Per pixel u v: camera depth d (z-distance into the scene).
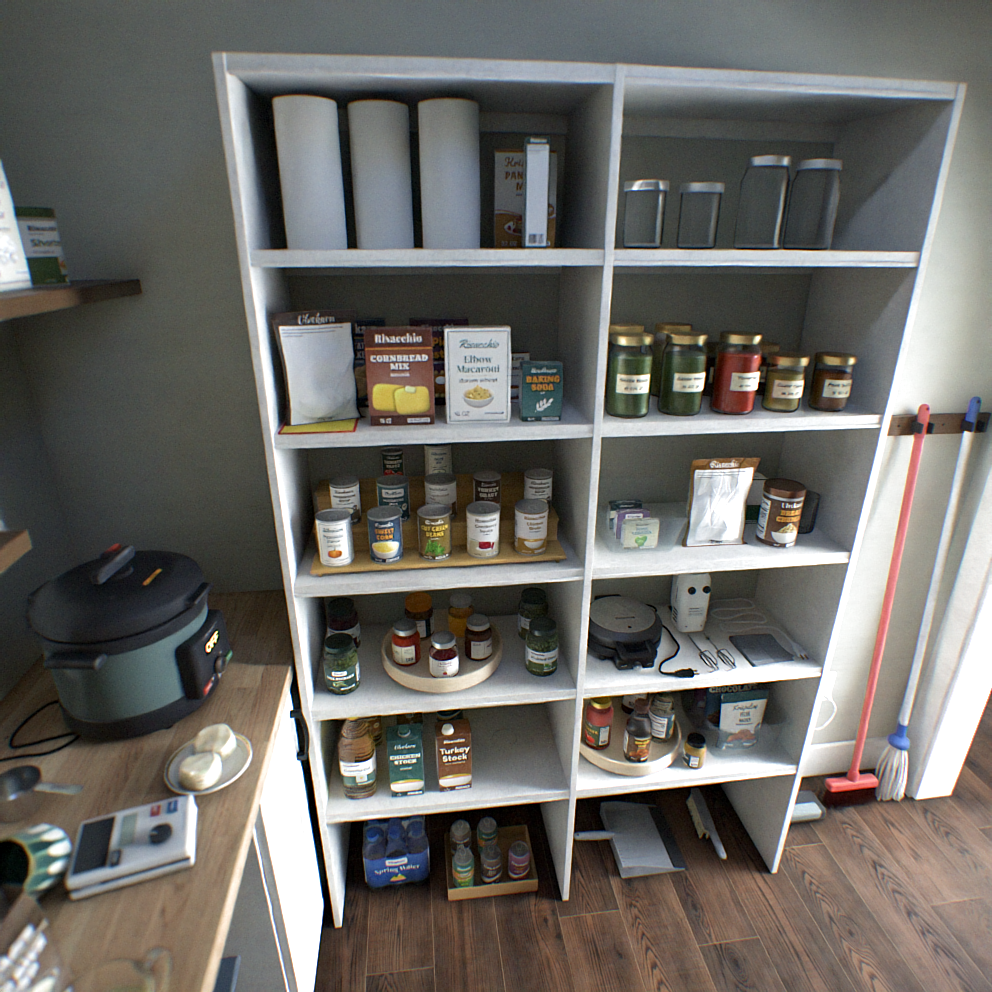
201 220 1.384
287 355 1.238
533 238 1.195
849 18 1.390
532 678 1.595
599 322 1.225
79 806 1.060
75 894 0.896
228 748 1.150
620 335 1.309
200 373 1.505
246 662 1.436
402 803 1.643
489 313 1.538
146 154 1.323
